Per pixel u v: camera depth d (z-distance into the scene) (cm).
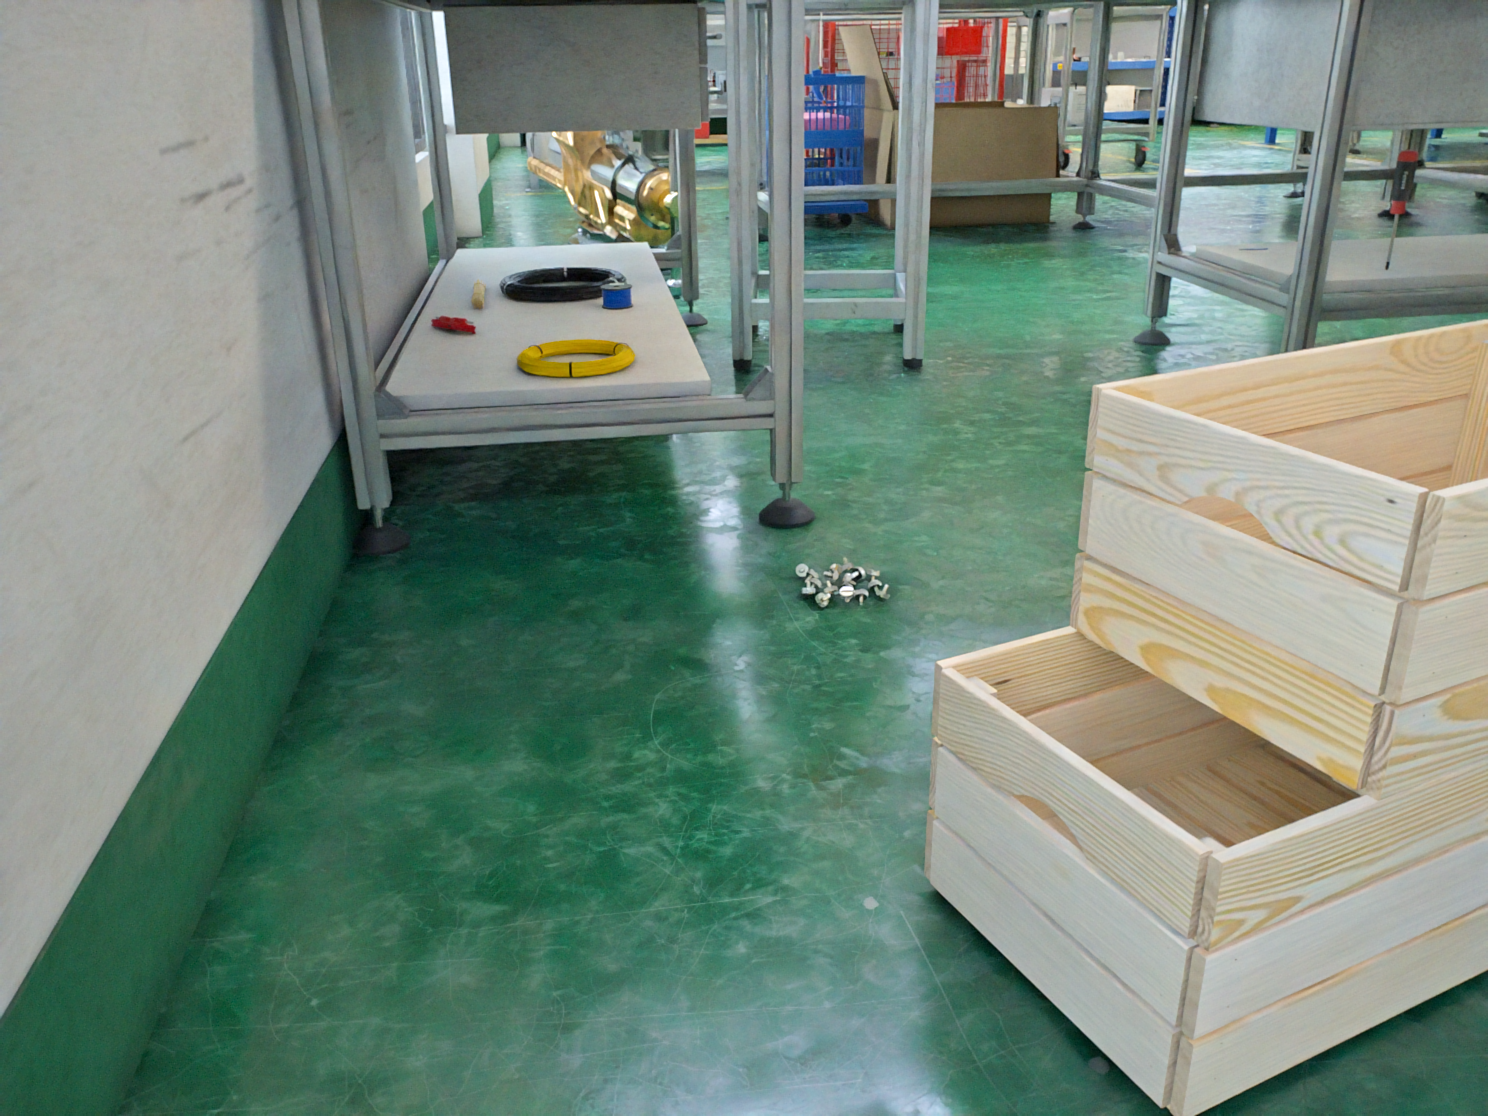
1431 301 211.9
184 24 106.8
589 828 103.6
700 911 93.4
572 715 121.4
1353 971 76.5
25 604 69.6
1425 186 533.7
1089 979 78.2
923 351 248.1
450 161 431.1
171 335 97.6
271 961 89.1
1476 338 102.0
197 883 93.7
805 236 429.2
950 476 186.8
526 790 109.2
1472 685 71.4
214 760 99.7
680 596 147.4
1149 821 70.1
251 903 95.3
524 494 182.7
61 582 74.4
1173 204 255.6
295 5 137.3
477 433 159.0
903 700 123.0
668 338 188.7
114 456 84.1
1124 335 274.5
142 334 91.1
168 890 87.5
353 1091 77.8
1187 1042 71.4
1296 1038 76.1
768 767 111.9
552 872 98.2
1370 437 100.2
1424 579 65.7
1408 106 208.4
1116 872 73.7
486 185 477.3
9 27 72.8
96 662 78.8
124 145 90.2
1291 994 74.6
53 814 71.3
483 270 251.4
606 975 87.1
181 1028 83.2
